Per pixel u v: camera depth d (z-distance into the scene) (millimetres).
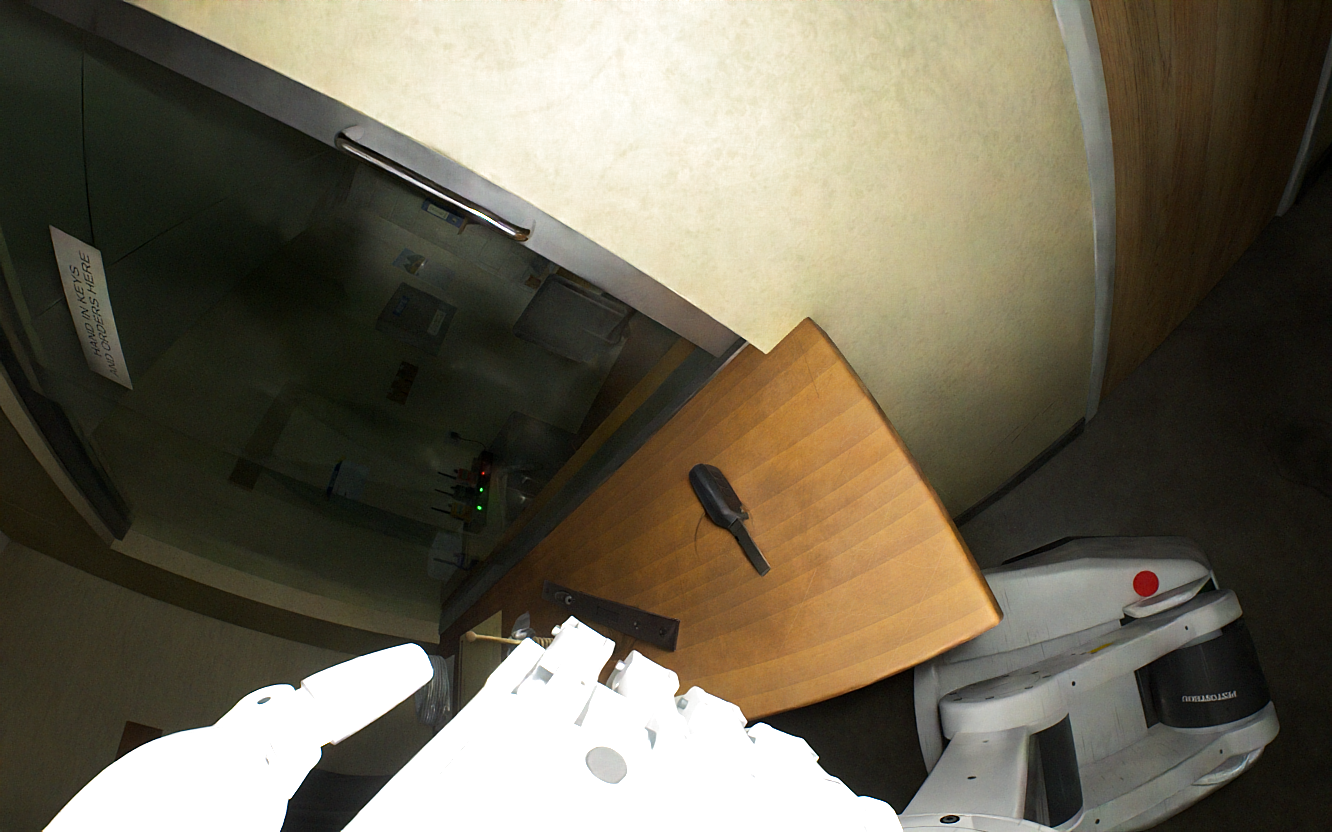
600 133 200
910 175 242
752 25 166
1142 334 514
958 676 545
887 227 271
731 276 284
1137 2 131
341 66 134
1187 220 315
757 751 61
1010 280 329
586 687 54
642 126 201
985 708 275
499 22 144
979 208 266
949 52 176
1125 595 346
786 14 162
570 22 152
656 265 267
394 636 774
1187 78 170
